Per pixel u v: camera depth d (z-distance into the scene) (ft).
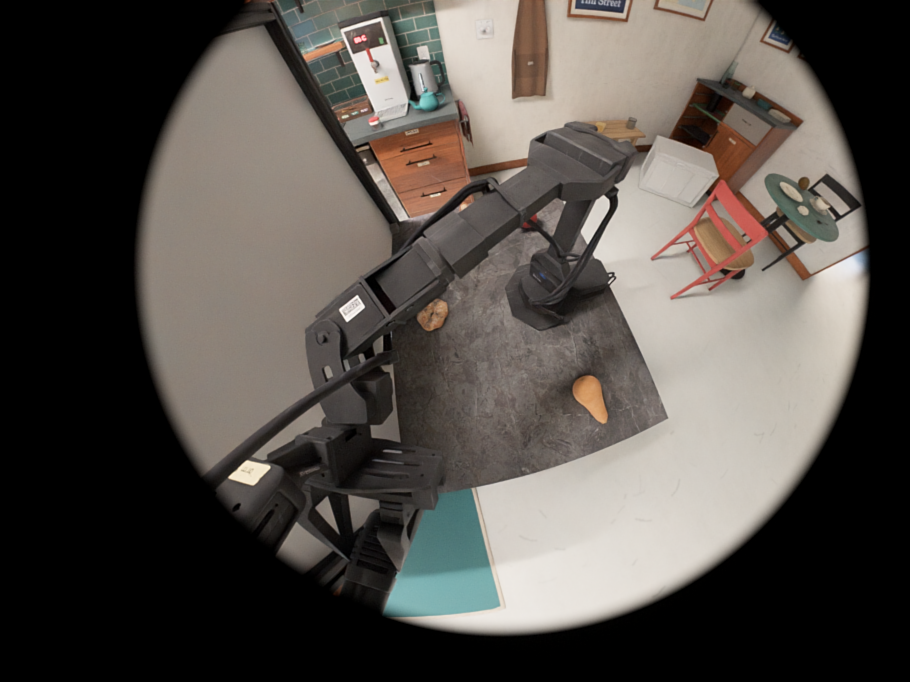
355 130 3.474
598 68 4.673
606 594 1.906
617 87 5.195
